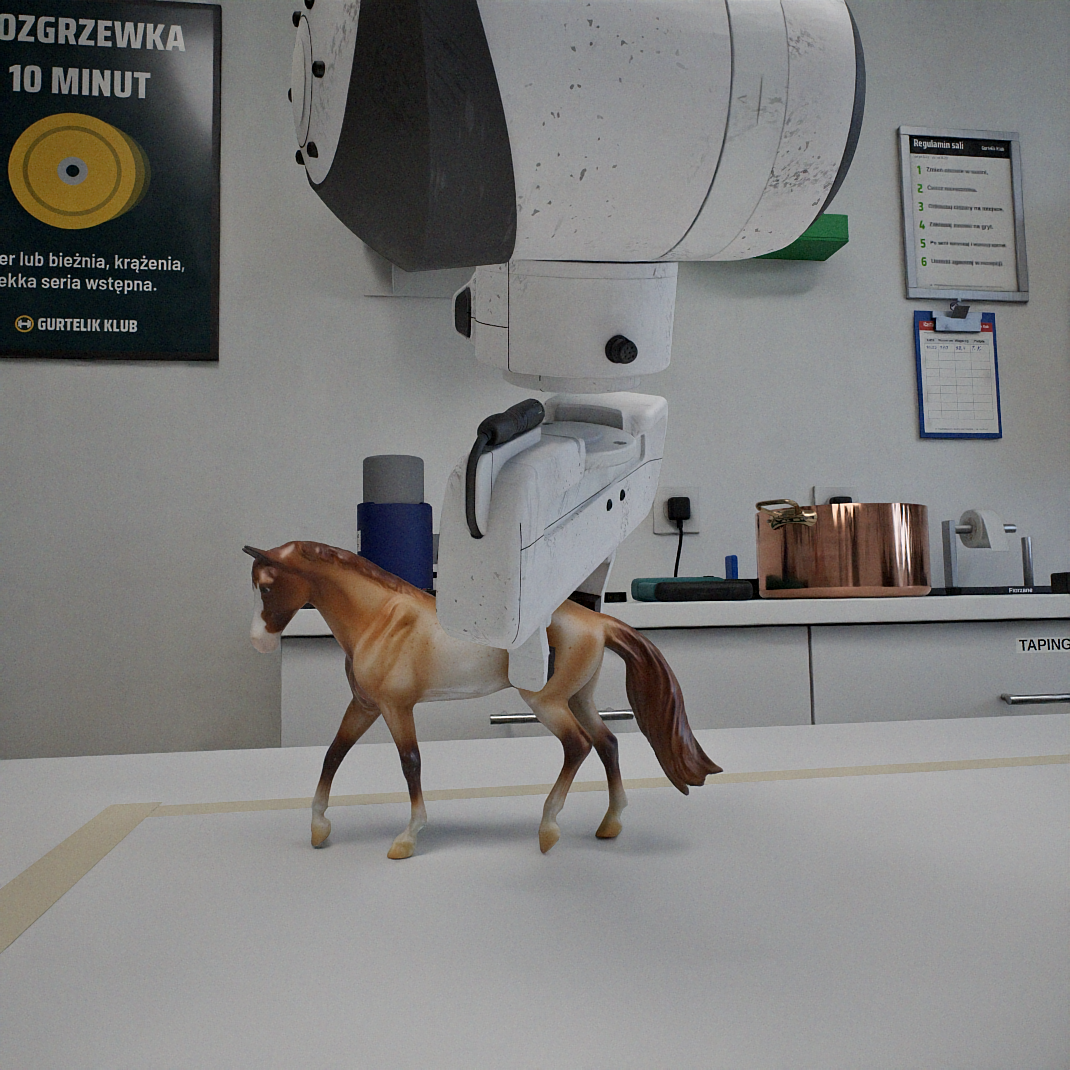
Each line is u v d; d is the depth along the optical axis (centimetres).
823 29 27.2
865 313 171.4
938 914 35.2
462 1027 26.6
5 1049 25.8
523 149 24.9
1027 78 180.4
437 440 158.0
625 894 38.3
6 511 147.2
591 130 25.2
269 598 43.8
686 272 167.0
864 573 122.6
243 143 157.4
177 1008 28.2
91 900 38.8
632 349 36.9
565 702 45.3
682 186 27.3
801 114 27.3
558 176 25.7
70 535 148.3
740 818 51.0
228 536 151.8
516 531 34.7
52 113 151.9
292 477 154.0
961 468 171.6
